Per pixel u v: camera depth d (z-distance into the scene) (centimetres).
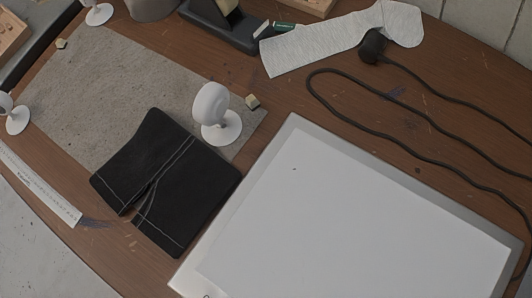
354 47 73.9
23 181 71.1
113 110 74.8
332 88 70.9
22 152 74.1
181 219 63.1
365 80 70.7
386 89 69.5
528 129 62.9
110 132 72.9
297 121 66.7
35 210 68.5
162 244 62.4
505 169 60.2
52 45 85.0
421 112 66.2
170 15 82.9
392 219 58.2
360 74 71.3
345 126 67.6
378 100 68.8
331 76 71.9
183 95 74.0
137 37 81.6
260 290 56.5
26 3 94.1
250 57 75.7
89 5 79.8
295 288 56.0
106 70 79.1
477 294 51.7
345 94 70.1
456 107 66.5
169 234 62.9
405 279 54.4
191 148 66.3
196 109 61.1
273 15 79.3
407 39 72.7
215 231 61.0
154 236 63.1
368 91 69.8
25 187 70.8
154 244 63.4
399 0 80.5
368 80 70.7
